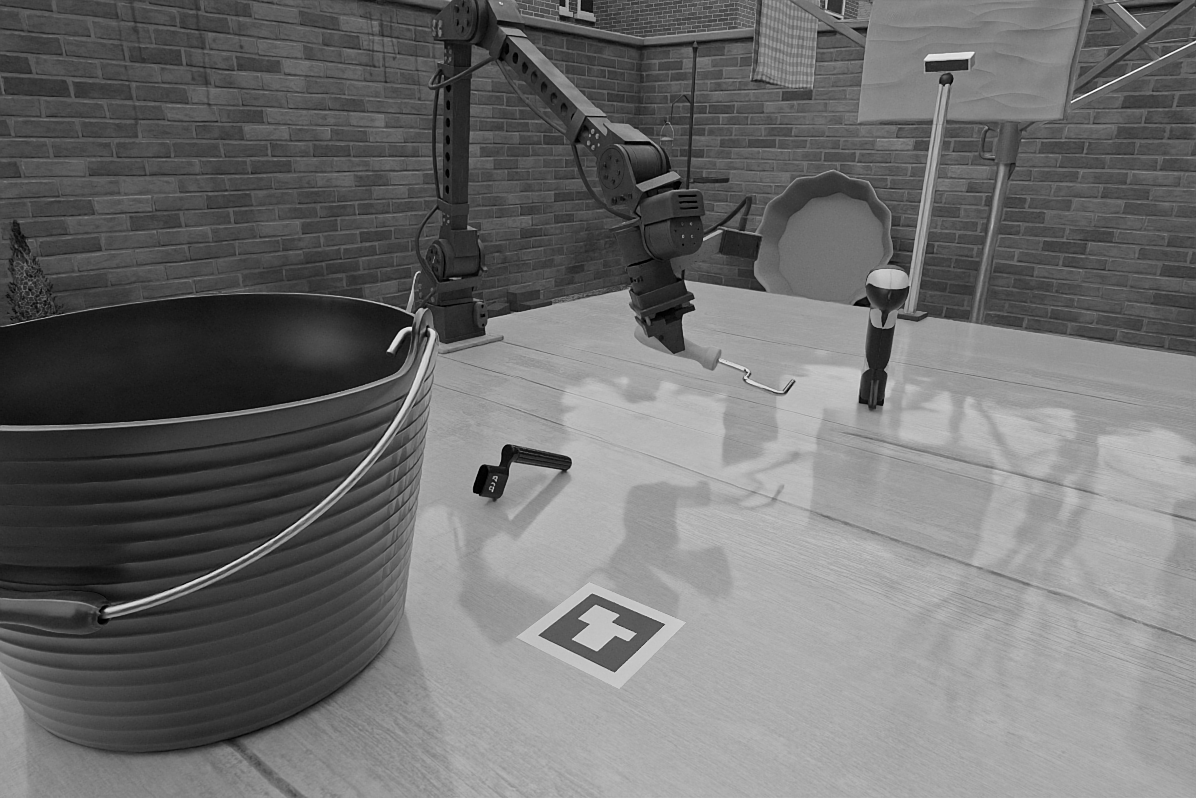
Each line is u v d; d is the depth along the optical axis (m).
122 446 0.350
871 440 0.958
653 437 0.956
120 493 0.362
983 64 1.759
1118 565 0.677
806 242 5.004
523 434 0.959
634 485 0.820
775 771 0.447
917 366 1.288
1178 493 0.823
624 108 5.535
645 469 0.861
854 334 1.503
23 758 0.448
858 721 0.488
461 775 0.441
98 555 0.375
